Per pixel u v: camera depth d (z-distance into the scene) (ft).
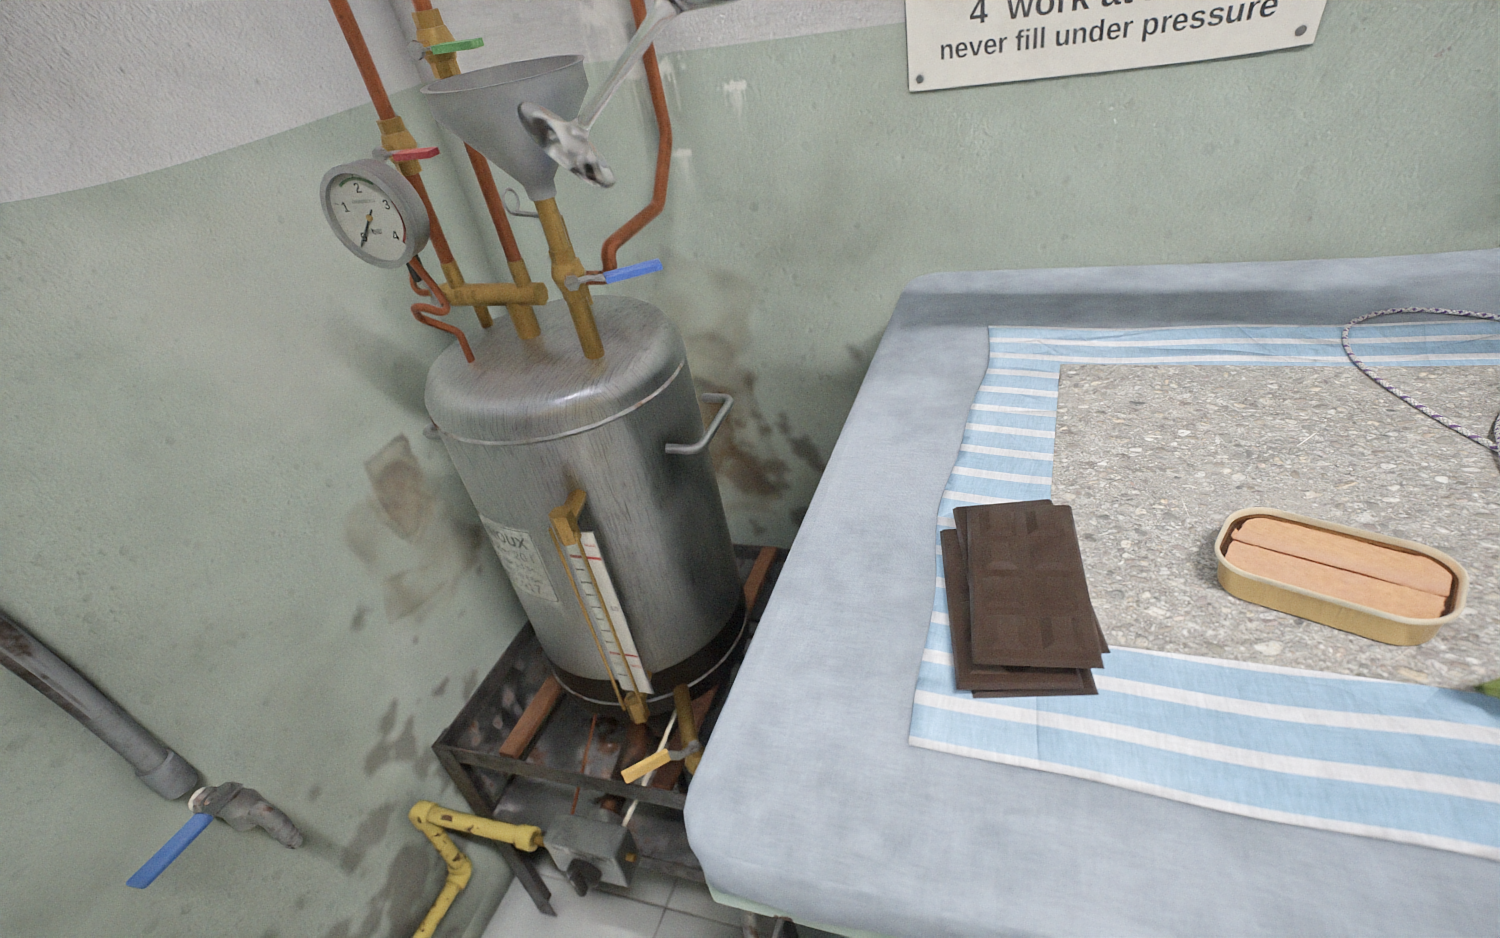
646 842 3.422
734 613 3.278
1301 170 2.593
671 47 2.947
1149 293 2.535
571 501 2.478
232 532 2.695
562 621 2.918
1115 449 1.905
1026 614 1.417
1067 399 2.109
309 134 2.872
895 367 2.408
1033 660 1.337
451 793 3.789
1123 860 1.145
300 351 2.888
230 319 2.643
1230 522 1.548
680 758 2.831
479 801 3.481
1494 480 1.639
